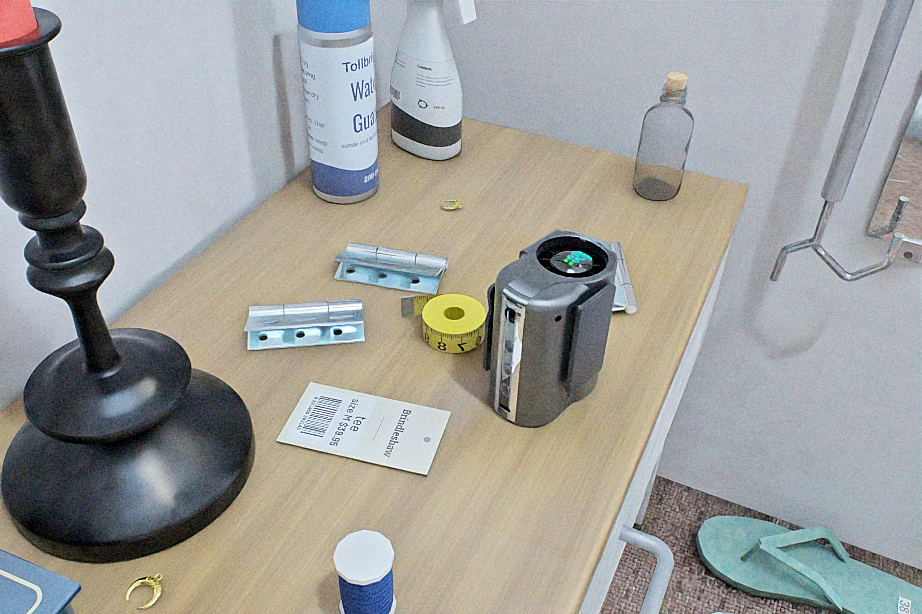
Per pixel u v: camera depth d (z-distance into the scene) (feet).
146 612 1.323
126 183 1.827
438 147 2.399
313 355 1.787
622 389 1.731
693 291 1.989
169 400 1.378
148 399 1.368
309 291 1.955
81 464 1.395
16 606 1.086
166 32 1.805
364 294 1.951
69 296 1.243
